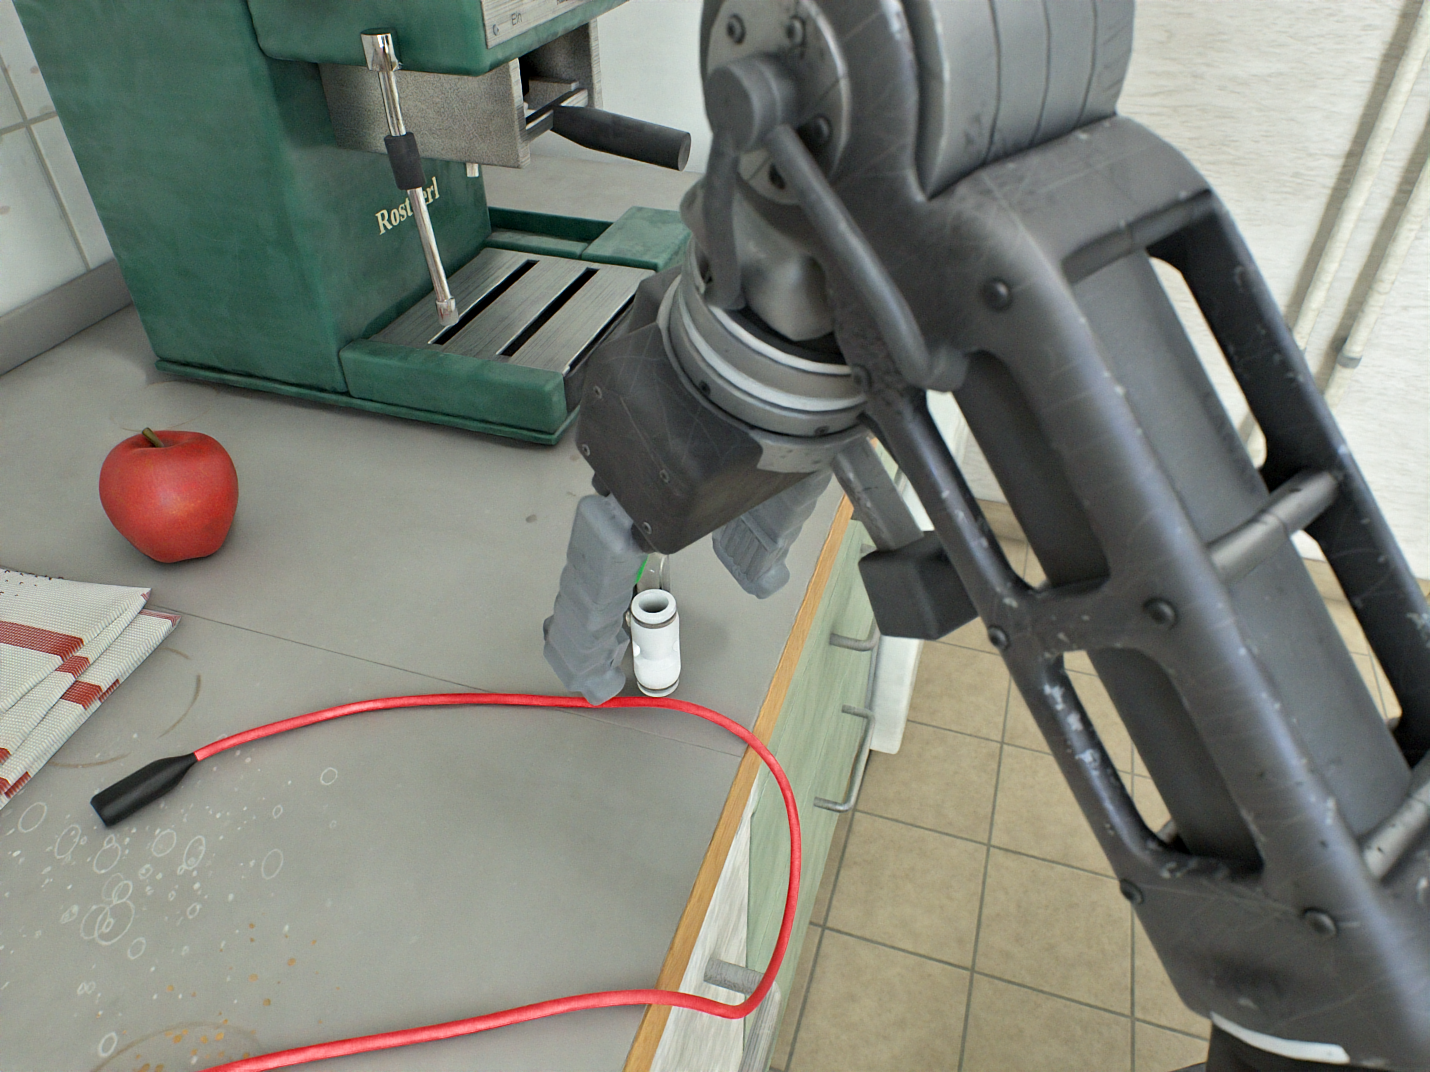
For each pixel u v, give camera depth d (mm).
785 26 169
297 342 616
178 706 451
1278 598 181
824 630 787
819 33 165
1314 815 167
